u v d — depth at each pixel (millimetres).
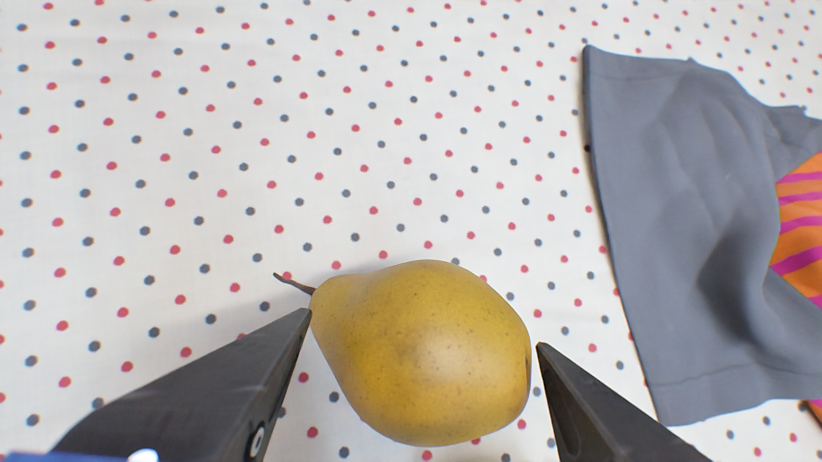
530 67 238
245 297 183
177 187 190
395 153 211
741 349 203
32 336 167
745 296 187
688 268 211
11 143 184
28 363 164
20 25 199
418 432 88
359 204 202
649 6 264
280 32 219
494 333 93
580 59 245
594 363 199
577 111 235
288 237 192
